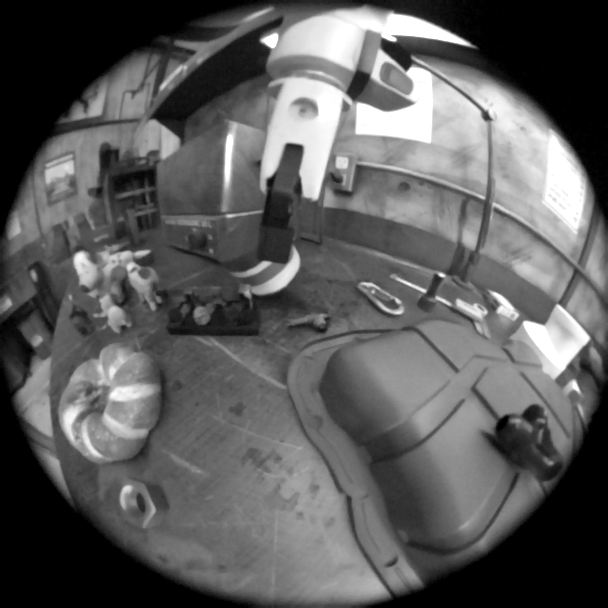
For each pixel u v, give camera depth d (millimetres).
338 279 294
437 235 387
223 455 78
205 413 100
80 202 711
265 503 57
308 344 161
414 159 311
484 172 219
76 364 83
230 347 155
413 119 240
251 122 430
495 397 60
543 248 186
